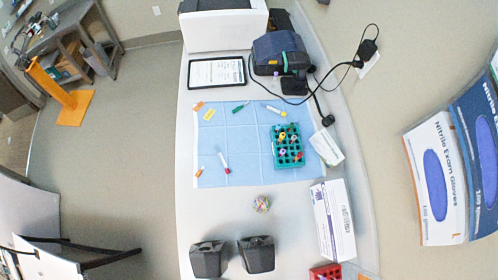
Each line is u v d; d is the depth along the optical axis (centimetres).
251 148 67.1
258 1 68.7
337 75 67.8
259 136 68.8
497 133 8.3
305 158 66.5
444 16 17.4
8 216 53.2
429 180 26.0
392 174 43.8
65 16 104.4
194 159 64.5
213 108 72.1
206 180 62.5
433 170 25.0
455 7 11.9
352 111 61.4
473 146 15.1
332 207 49.1
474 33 9.7
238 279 51.7
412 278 29.5
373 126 51.1
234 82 76.4
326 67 71.5
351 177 61.5
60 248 111.1
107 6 135.3
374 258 45.7
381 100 46.3
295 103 74.5
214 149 66.3
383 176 47.6
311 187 61.2
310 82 79.1
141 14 158.2
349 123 61.4
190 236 55.9
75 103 163.1
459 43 16.5
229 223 58.1
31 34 99.5
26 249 48.4
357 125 59.3
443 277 18.3
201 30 70.2
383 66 42.9
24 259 44.0
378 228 48.3
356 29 50.5
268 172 64.3
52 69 139.5
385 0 33.9
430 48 25.7
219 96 74.4
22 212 74.8
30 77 125.1
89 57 148.1
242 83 74.7
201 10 67.0
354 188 59.7
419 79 31.5
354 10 48.4
